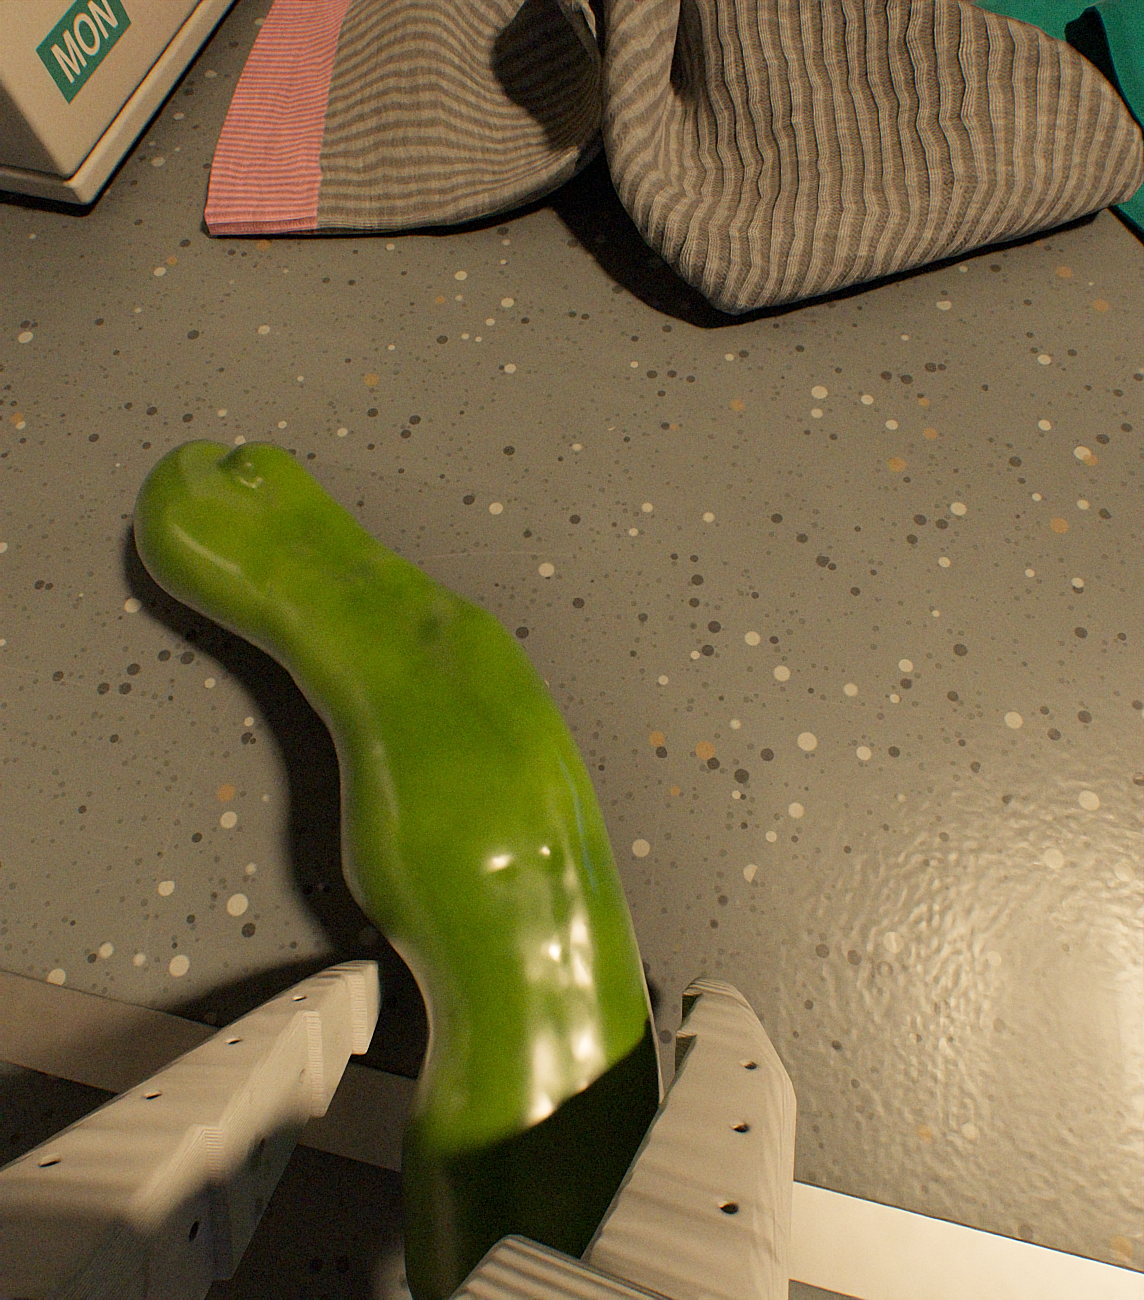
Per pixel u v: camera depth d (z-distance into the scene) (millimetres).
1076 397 159
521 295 174
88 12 172
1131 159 161
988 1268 105
